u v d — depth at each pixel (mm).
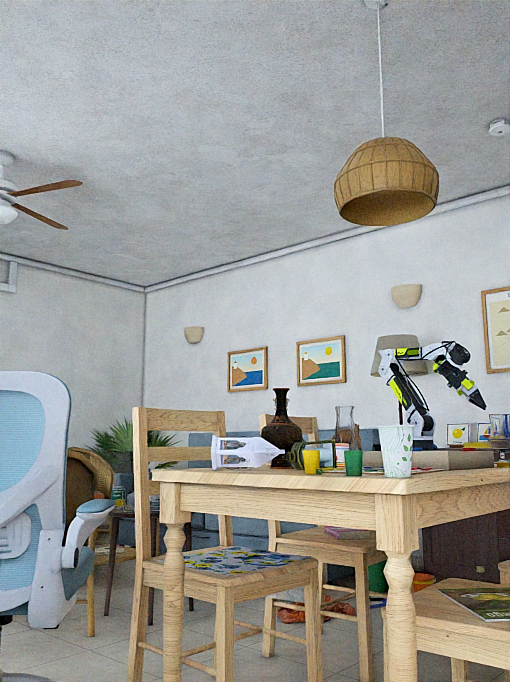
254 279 5440
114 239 4966
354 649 2450
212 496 1600
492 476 1531
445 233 4248
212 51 2606
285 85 2853
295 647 2477
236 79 2805
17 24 2437
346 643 2525
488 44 2568
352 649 2450
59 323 5680
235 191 4037
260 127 3228
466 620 1263
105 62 2679
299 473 1471
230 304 5606
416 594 1484
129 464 6077
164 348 6169
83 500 2698
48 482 1541
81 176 3806
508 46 2582
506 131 3187
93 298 5995
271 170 3732
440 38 2529
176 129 3245
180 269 5815
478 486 1556
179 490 1683
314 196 4123
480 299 4017
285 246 5155
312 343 4888
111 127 3223
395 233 4520
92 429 5808
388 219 2293
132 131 3265
